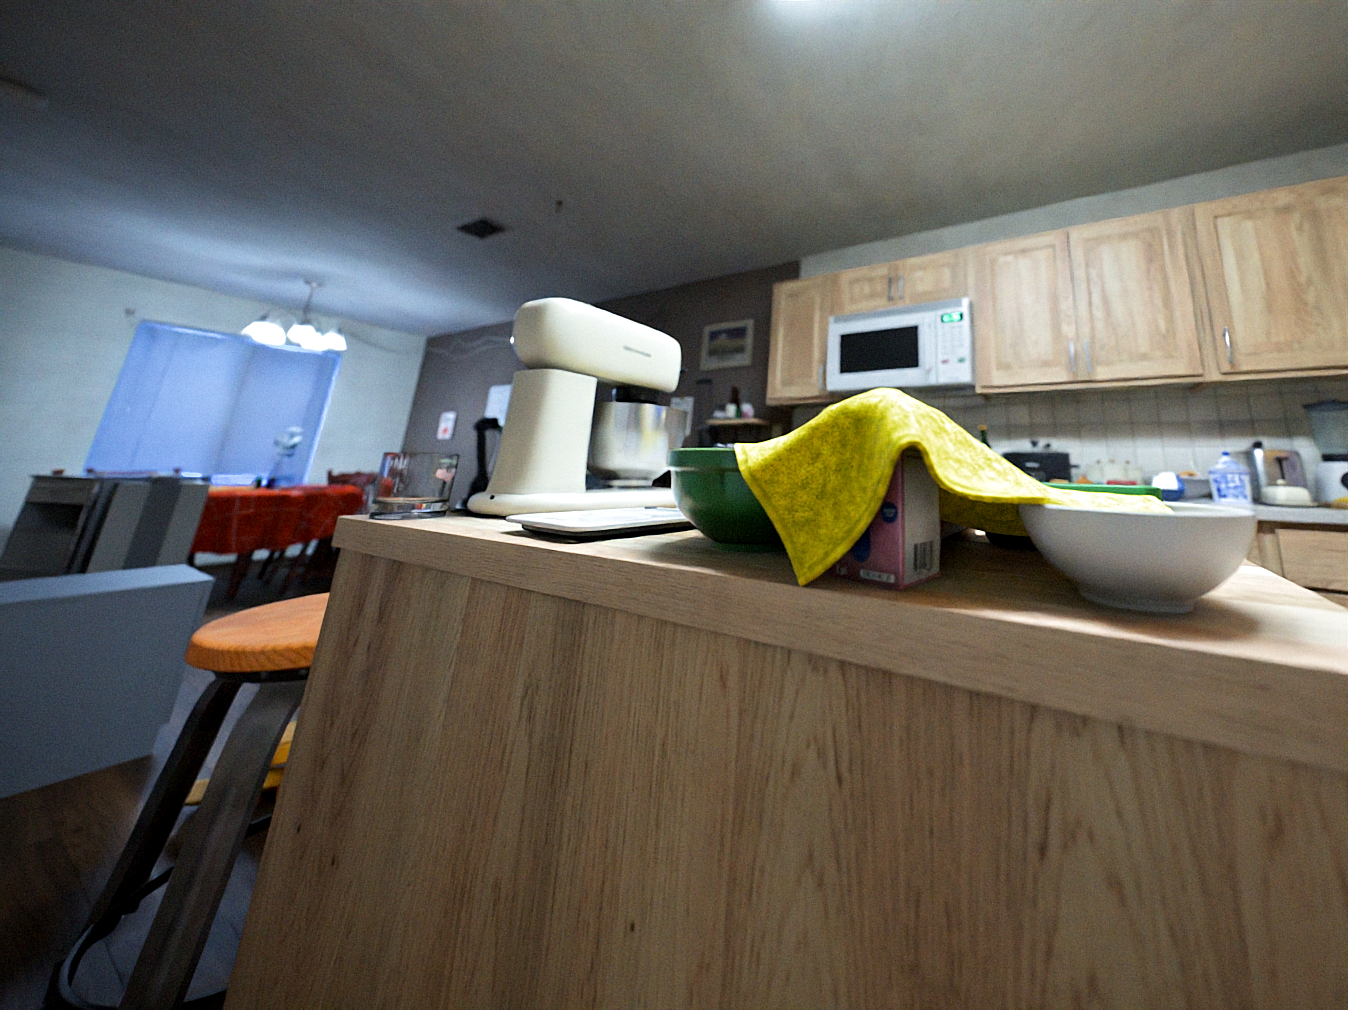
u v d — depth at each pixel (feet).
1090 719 0.782
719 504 1.355
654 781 1.129
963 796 0.839
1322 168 6.609
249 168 7.715
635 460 2.723
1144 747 0.744
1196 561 0.826
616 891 1.110
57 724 4.676
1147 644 0.750
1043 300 6.908
